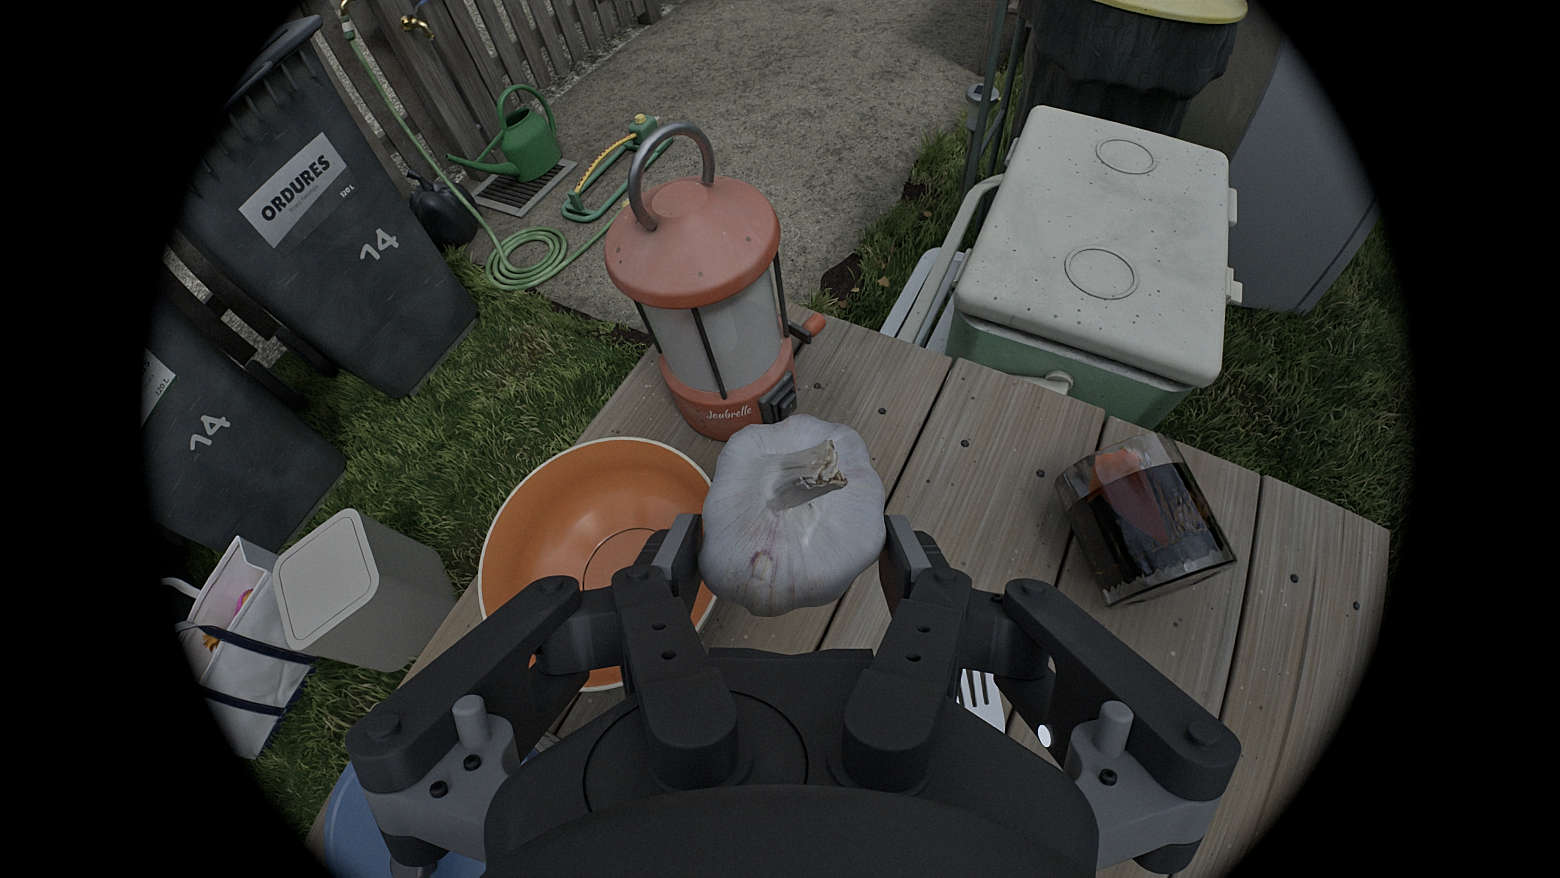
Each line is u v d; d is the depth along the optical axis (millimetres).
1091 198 653
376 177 1174
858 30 2320
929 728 70
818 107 2021
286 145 960
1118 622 354
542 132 1882
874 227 1588
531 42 2055
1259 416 1228
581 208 1809
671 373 408
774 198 1774
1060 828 62
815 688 91
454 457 1374
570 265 1715
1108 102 877
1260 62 908
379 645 1031
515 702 99
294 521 1297
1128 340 548
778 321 398
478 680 89
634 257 307
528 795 68
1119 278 585
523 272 1708
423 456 1415
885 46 2223
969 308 611
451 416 1472
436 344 1516
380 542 1038
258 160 919
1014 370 661
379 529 1067
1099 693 89
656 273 301
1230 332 1355
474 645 99
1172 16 696
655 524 414
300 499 1292
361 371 1350
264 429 1143
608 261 318
